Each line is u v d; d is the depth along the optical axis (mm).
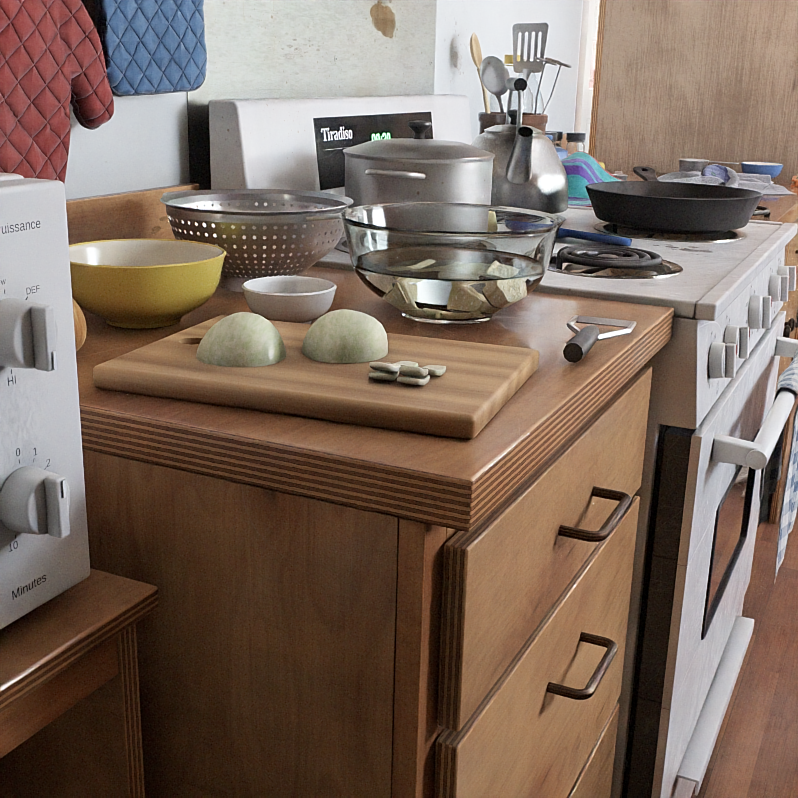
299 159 1458
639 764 1333
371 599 708
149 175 1310
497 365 836
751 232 1698
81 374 846
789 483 1565
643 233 1662
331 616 726
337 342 827
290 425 739
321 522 710
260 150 1373
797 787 1816
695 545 1261
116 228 1244
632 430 1103
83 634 679
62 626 686
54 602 716
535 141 1715
